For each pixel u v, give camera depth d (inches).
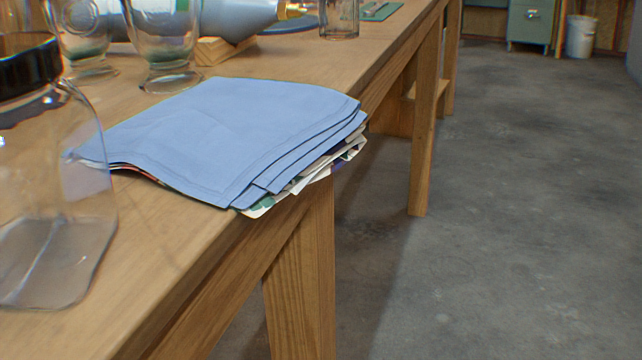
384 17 31.11
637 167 85.12
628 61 141.00
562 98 120.73
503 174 84.19
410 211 73.21
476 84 131.10
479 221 71.33
